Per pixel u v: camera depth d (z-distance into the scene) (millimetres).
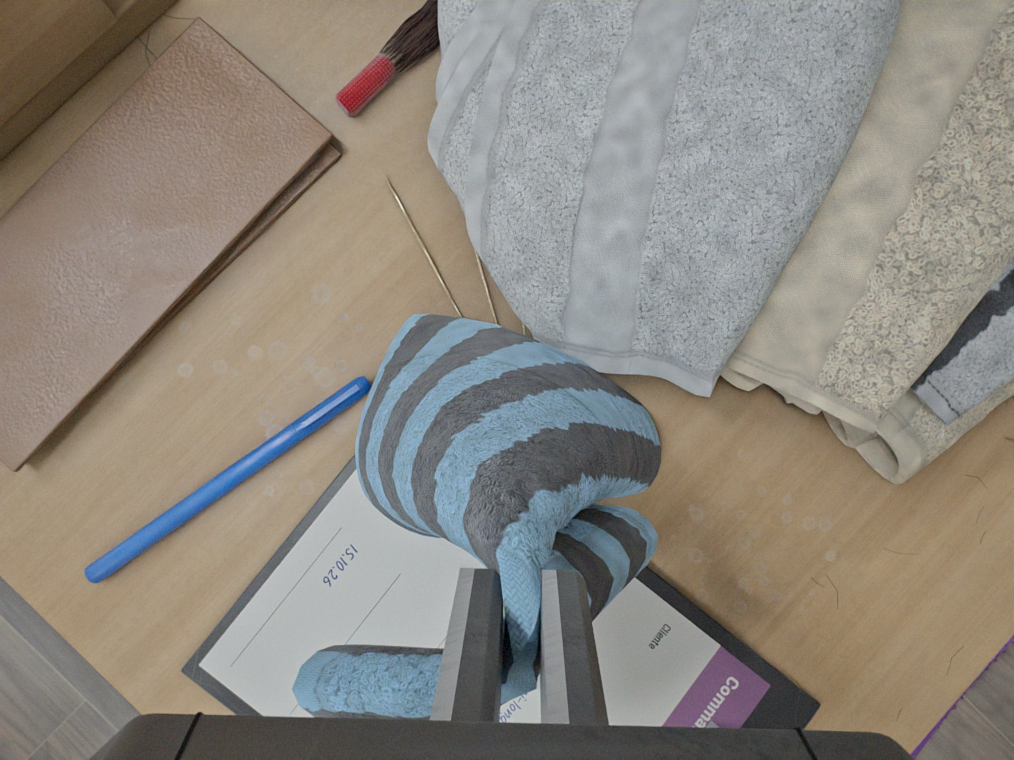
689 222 282
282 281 337
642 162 286
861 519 347
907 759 85
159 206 322
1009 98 265
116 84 338
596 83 300
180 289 321
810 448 348
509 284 316
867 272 279
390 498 237
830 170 267
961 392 303
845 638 343
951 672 345
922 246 271
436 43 344
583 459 206
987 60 269
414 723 88
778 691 337
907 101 275
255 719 88
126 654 324
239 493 331
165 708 323
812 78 255
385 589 329
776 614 342
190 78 326
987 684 1262
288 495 332
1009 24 269
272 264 337
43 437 314
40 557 324
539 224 303
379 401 283
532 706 330
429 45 343
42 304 317
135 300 319
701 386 303
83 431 328
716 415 346
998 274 274
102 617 324
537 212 303
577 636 126
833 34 251
